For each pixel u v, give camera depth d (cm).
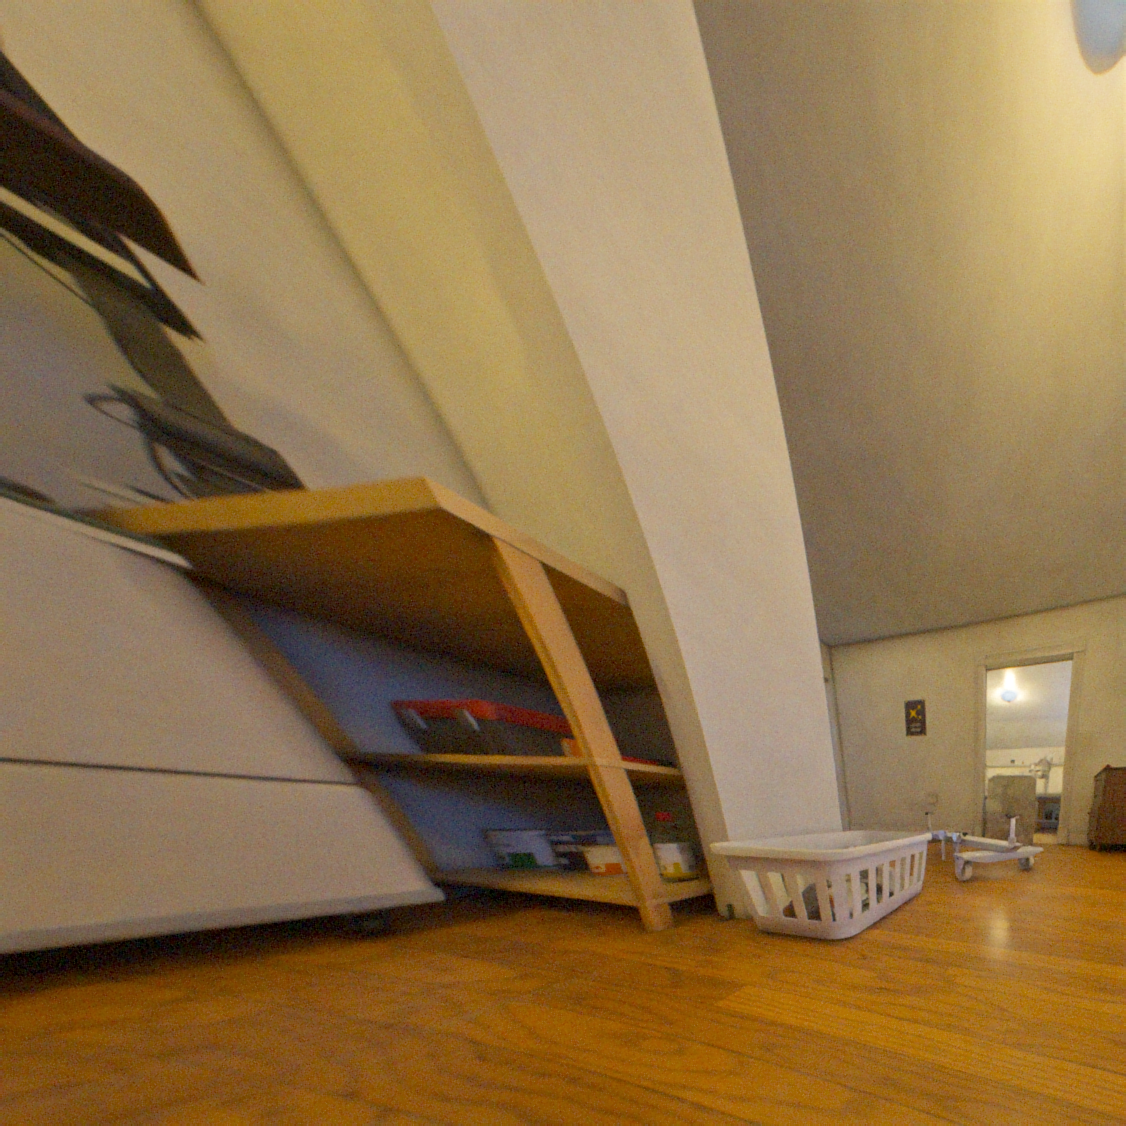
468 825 105.2
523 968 59.5
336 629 92.2
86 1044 48.0
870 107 98.2
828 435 152.9
